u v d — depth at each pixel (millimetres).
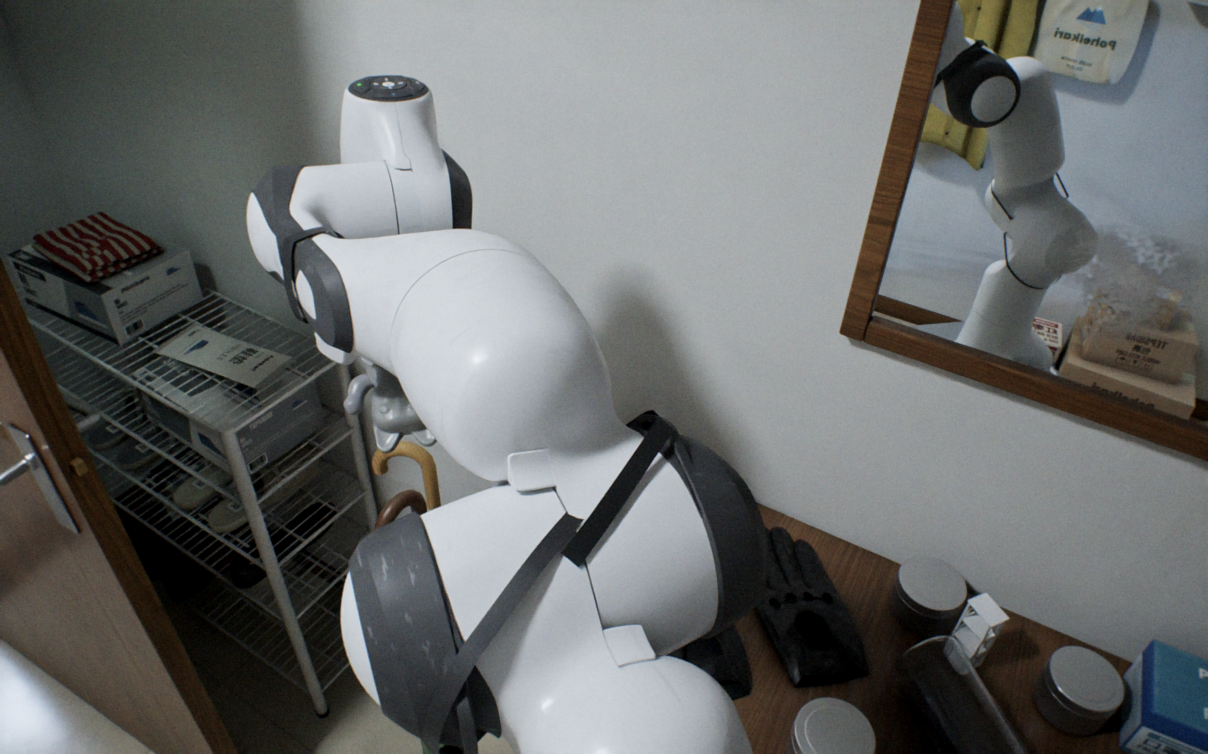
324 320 496
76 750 1638
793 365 952
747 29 776
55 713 1701
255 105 1228
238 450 1263
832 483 1011
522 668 343
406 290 445
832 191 816
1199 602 824
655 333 1039
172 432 1450
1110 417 761
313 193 613
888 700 847
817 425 978
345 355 795
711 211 903
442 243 466
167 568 1792
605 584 361
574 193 992
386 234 637
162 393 1387
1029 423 829
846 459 981
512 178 1032
